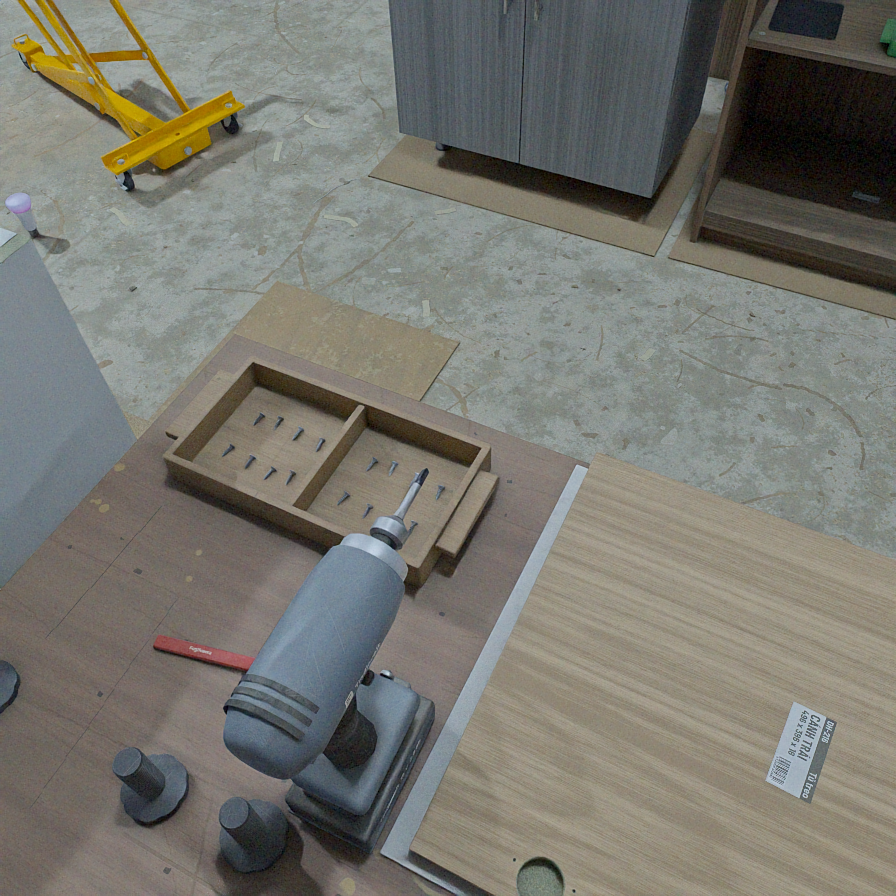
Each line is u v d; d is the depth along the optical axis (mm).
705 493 783
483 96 2301
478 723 681
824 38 1858
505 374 2046
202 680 743
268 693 457
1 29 3242
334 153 2653
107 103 2524
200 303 2233
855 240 2143
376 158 2630
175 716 723
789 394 1983
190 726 717
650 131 2149
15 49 3138
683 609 723
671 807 637
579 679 695
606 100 2143
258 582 802
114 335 2166
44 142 2737
